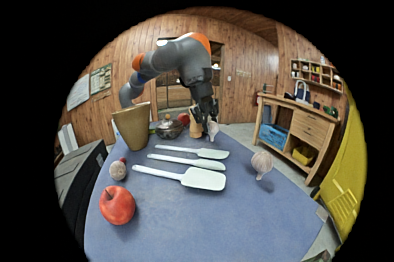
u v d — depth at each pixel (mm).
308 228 139
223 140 445
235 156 350
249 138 2102
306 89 1024
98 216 137
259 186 245
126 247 111
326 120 668
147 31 807
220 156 331
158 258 112
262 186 245
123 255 97
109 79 1102
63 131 584
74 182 221
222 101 2443
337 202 466
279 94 1523
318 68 594
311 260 149
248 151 380
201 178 244
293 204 195
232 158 340
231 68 2031
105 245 96
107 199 126
